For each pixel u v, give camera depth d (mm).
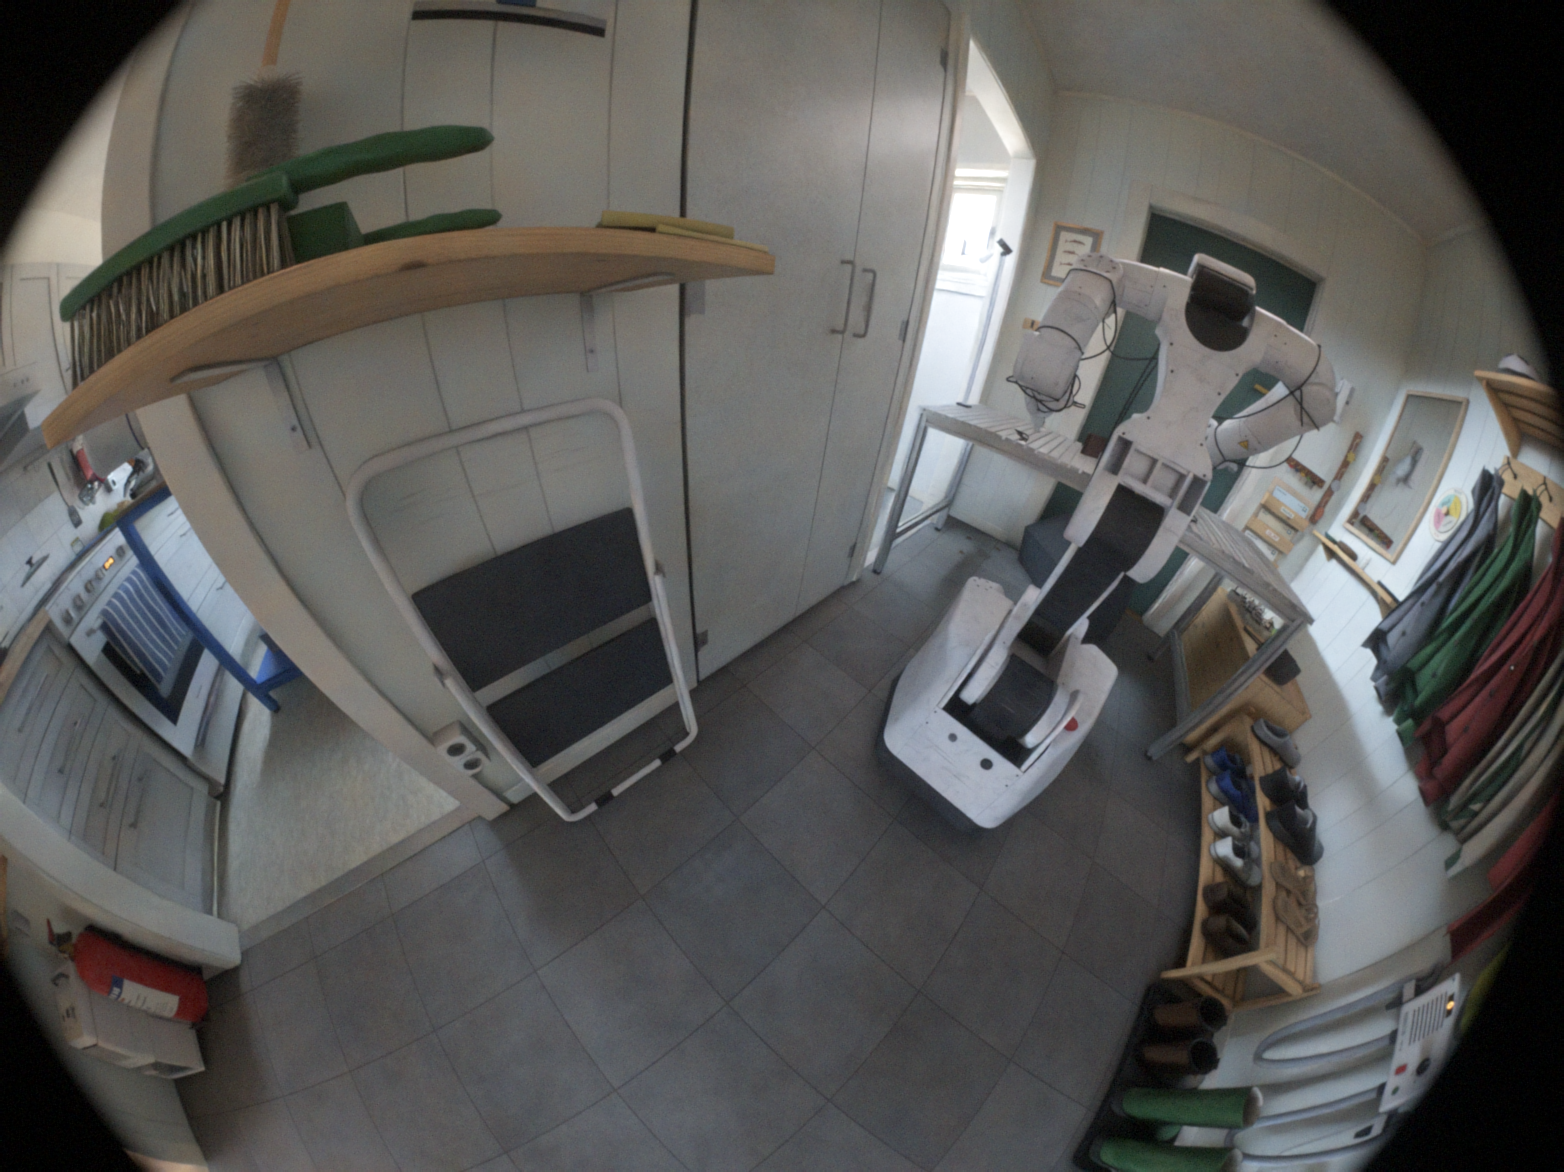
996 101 526
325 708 861
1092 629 1380
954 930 627
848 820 846
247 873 388
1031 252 1182
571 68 166
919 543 1934
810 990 548
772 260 255
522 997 467
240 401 159
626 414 531
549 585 544
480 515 452
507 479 454
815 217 511
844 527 1285
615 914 641
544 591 541
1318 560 640
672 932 627
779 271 547
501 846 707
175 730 357
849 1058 436
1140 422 431
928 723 798
